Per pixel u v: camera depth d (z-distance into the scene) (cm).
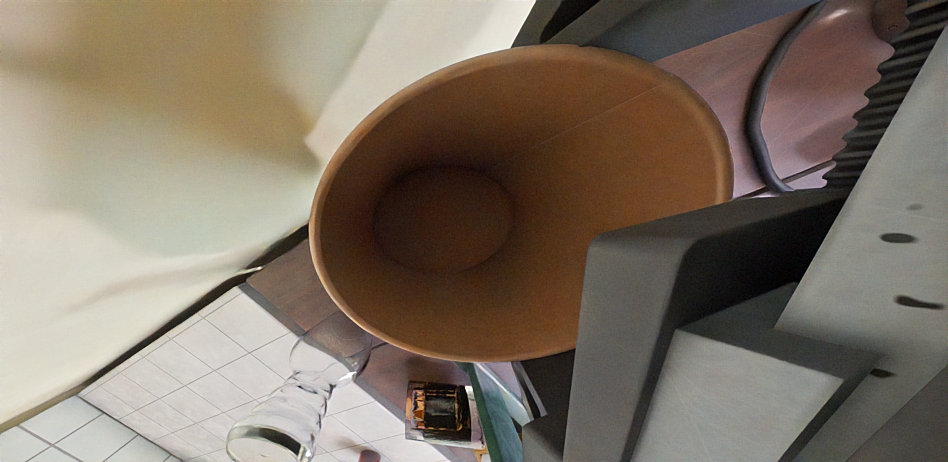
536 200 10.2
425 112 5.3
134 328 31.6
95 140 6.6
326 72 8.8
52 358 23.7
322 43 7.6
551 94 5.1
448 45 11.5
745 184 20.2
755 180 20.0
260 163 12.0
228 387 43.0
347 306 6.3
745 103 18.3
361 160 5.7
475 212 12.3
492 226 12.6
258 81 7.6
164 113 6.9
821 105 17.7
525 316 8.3
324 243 5.9
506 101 5.5
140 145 7.4
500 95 5.2
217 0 5.2
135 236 11.9
